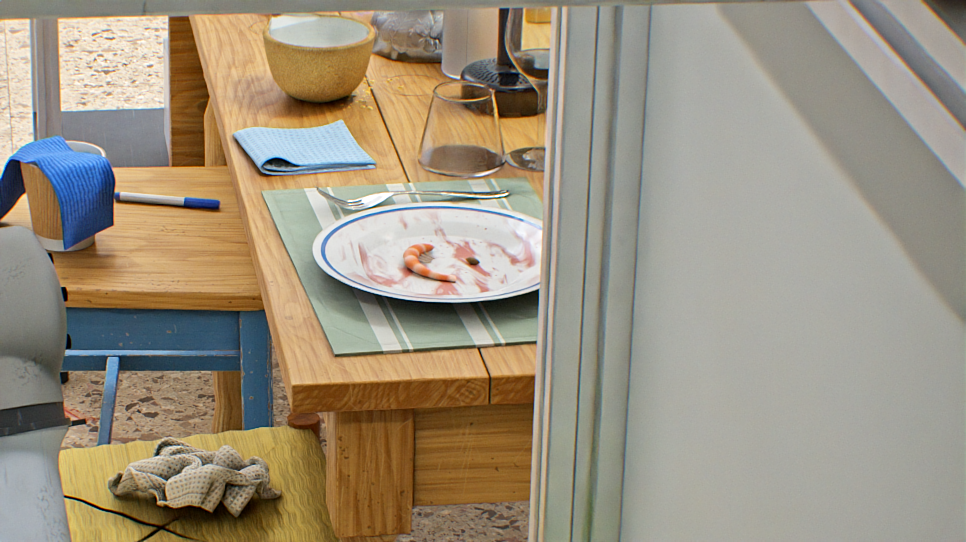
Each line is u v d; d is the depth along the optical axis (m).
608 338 1.408
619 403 1.423
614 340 1.409
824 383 1.069
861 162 1.012
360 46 3.013
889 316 0.985
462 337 2.494
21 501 1.213
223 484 2.806
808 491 1.097
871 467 1.013
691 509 1.295
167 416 4.083
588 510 1.457
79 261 3.434
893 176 0.975
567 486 1.440
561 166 1.369
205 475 2.790
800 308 1.099
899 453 0.979
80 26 5.722
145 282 3.376
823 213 1.063
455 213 2.714
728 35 1.197
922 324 0.949
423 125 2.997
